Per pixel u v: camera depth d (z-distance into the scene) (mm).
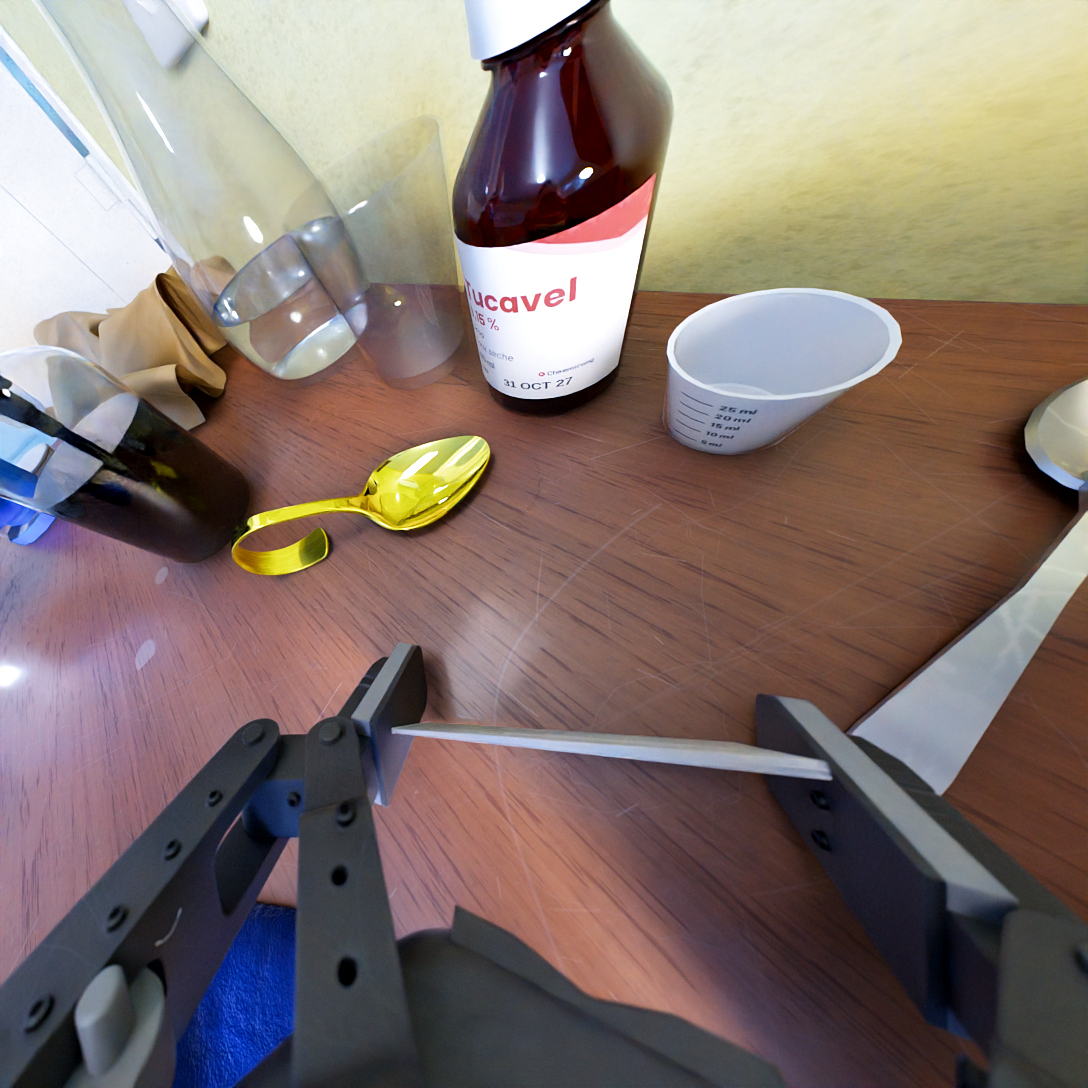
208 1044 94
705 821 80
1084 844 61
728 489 109
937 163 97
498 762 101
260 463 229
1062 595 69
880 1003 62
